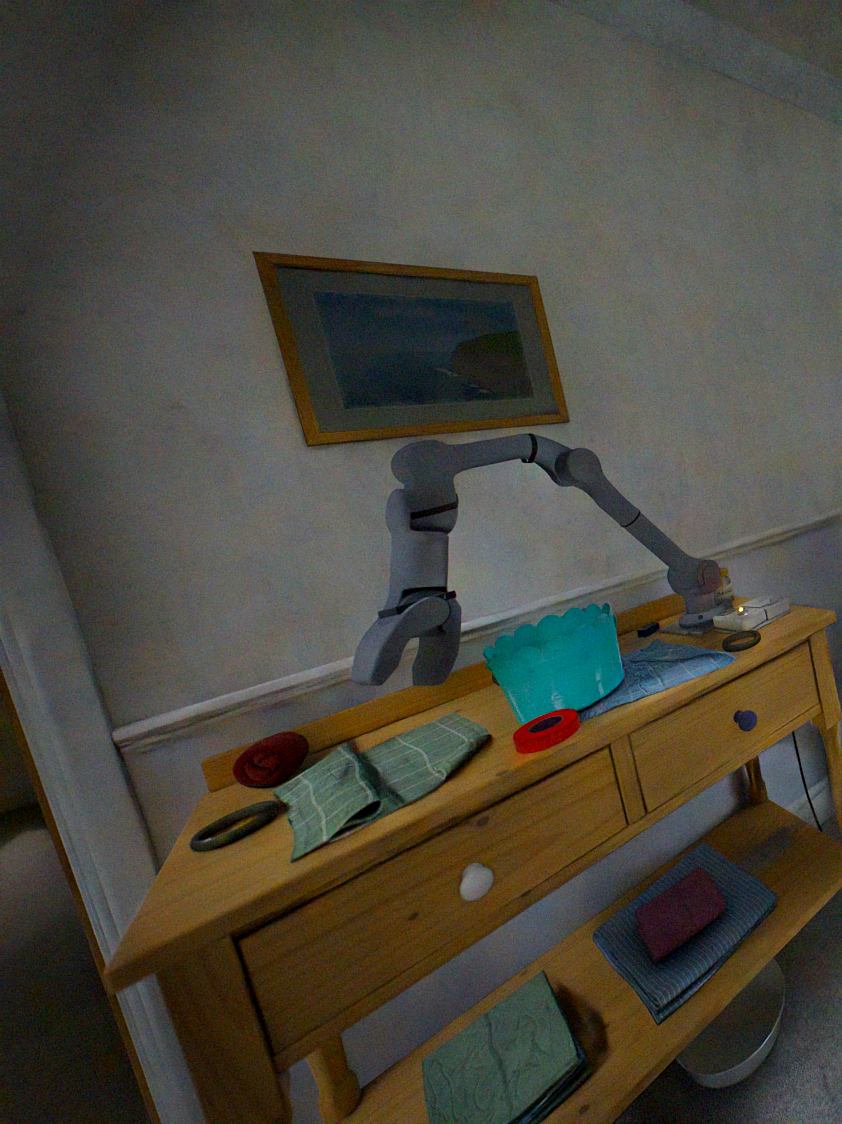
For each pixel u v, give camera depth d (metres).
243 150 0.851
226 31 0.845
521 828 0.696
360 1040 0.885
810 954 1.192
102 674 0.729
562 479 0.936
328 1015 0.563
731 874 1.123
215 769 0.770
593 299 1.225
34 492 0.699
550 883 0.718
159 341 0.780
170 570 0.775
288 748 0.762
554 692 0.786
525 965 1.056
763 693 0.976
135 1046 0.746
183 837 0.657
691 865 1.164
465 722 0.852
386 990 0.597
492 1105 0.755
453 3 1.065
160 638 0.765
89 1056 1.270
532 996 0.909
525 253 1.131
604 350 1.236
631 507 1.027
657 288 1.339
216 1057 0.508
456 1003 0.977
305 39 0.909
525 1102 0.750
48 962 1.619
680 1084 0.984
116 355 0.752
